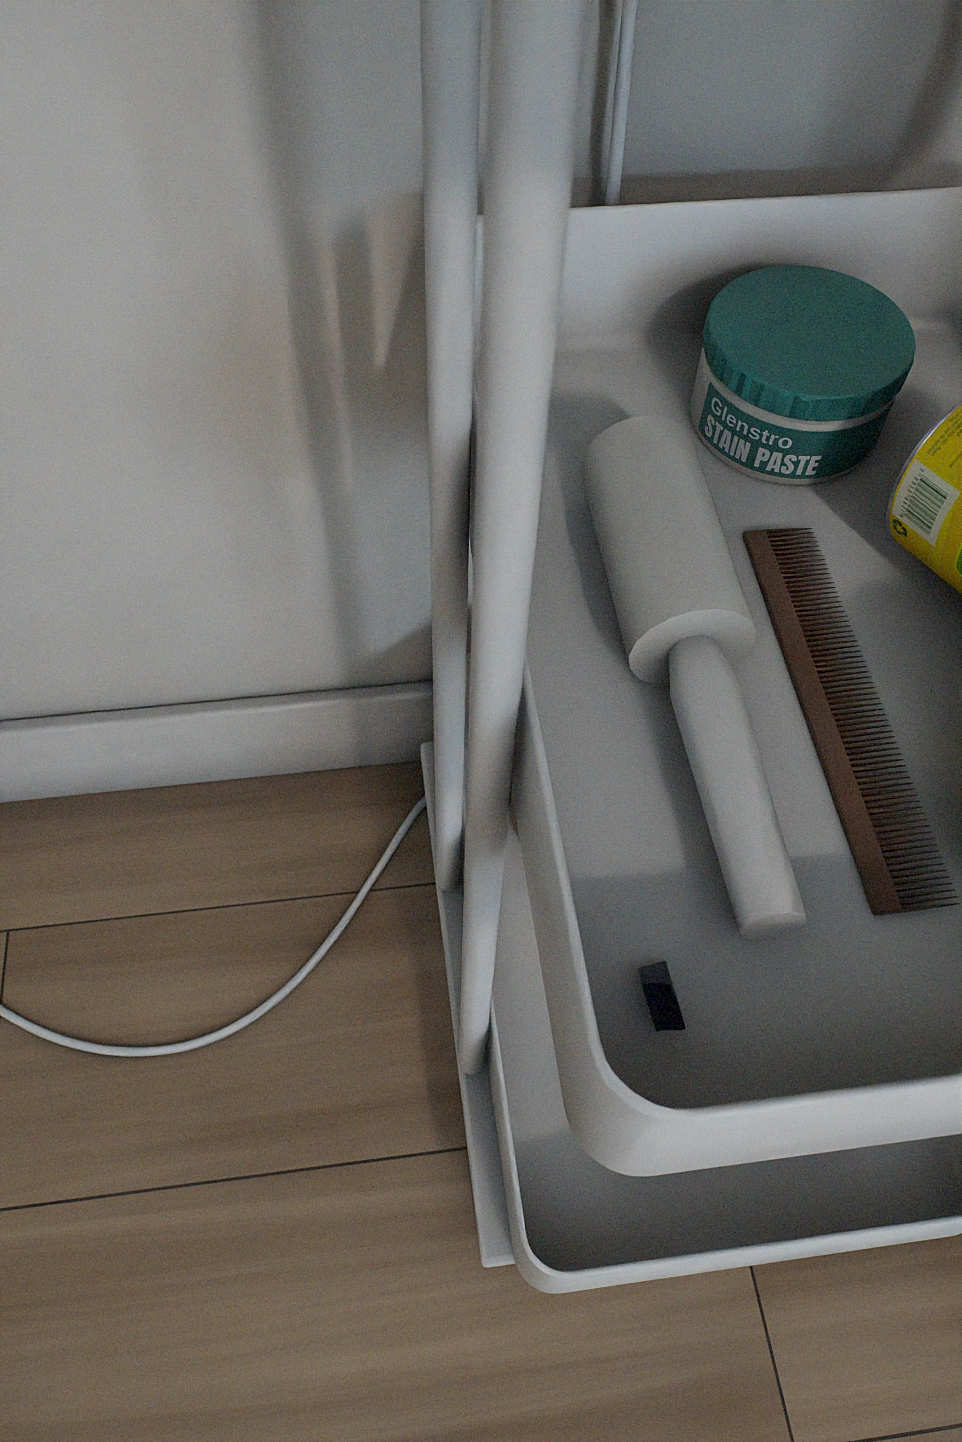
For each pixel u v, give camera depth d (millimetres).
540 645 439
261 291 528
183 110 454
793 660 433
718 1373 661
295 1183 712
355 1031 767
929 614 452
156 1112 734
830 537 474
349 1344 664
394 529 677
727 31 456
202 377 565
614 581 424
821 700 423
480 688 324
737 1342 670
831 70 475
